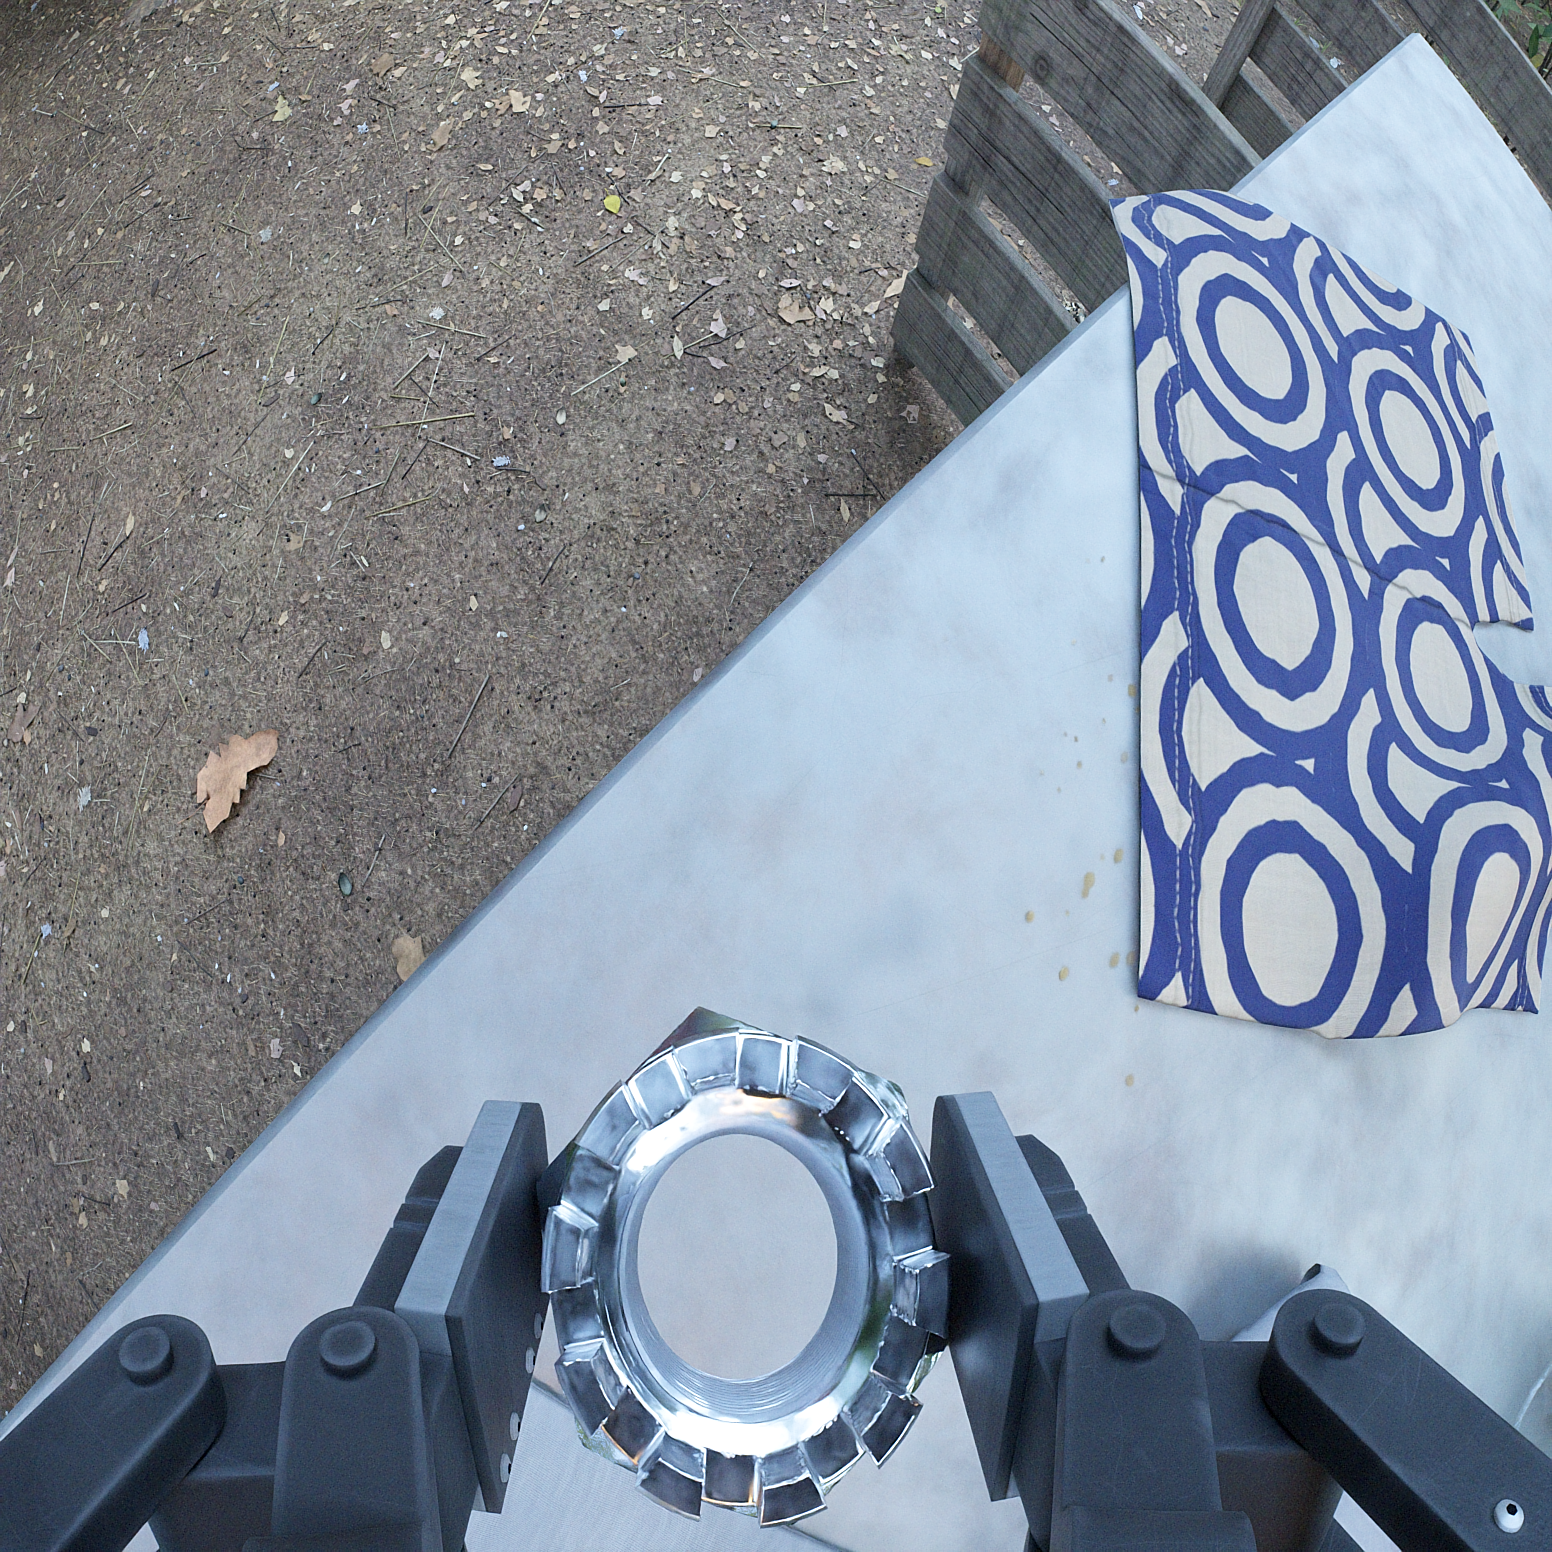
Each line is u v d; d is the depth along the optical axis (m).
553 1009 0.195
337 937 1.002
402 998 0.192
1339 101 0.318
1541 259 0.323
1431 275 0.295
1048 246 0.877
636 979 0.198
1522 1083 0.212
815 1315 0.184
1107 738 0.223
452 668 1.094
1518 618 0.252
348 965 0.996
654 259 1.268
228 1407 0.054
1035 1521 0.061
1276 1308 0.172
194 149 1.274
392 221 1.252
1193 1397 0.052
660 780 0.209
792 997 0.201
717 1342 0.181
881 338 1.270
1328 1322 0.054
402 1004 0.191
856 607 0.224
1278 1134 0.202
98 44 1.349
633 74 1.368
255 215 1.241
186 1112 0.924
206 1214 0.173
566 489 1.165
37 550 1.068
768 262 1.285
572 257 1.257
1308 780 0.224
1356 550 0.246
